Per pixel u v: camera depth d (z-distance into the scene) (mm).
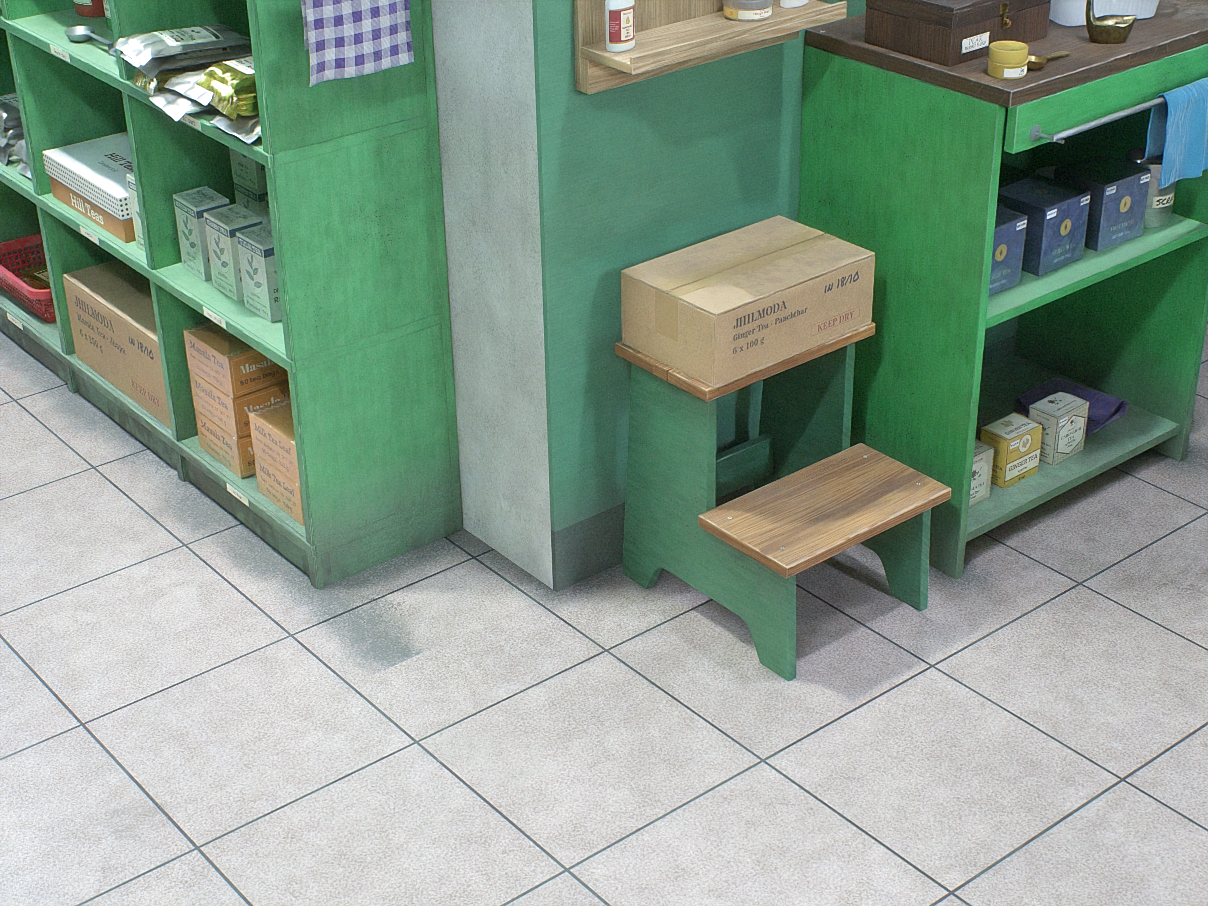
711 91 2715
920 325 2796
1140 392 3253
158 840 2405
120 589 2928
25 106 3256
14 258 3802
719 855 2363
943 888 2304
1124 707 2621
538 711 2634
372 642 2790
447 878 2333
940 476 2867
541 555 2904
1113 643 2759
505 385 2825
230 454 3070
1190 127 2719
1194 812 2422
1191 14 2824
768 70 2774
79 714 2644
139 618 2856
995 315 2738
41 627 2838
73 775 2524
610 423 2839
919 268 2759
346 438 2843
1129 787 2468
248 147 2608
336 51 2505
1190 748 2539
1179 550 2982
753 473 2984
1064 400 3094
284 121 2565
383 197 2720
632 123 2639
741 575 2692
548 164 2568
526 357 2753
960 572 2917
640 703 2647
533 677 2706
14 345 3719
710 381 2587
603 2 2507
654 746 2560
